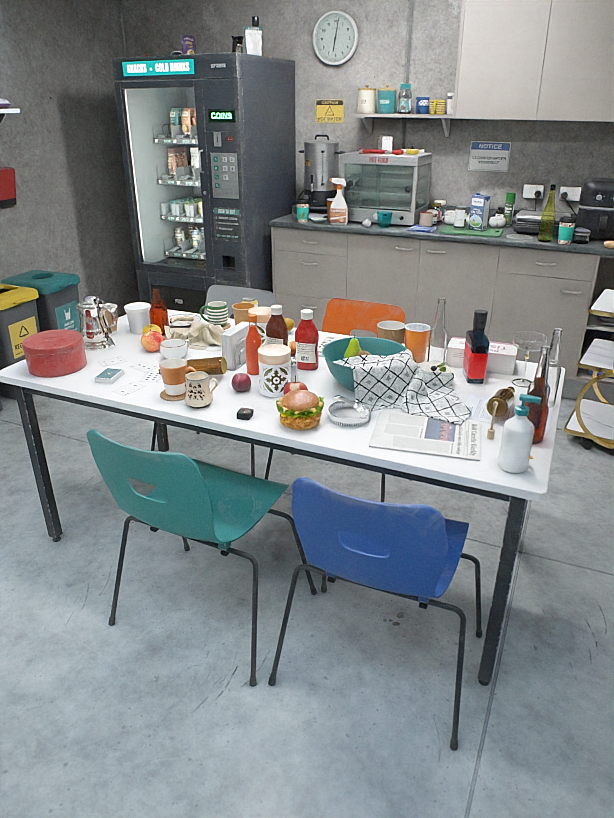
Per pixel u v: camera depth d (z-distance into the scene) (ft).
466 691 5.915
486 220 11.442
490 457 5.221
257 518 6.029
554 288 10.976
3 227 12.273
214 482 6.614
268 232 13.157
